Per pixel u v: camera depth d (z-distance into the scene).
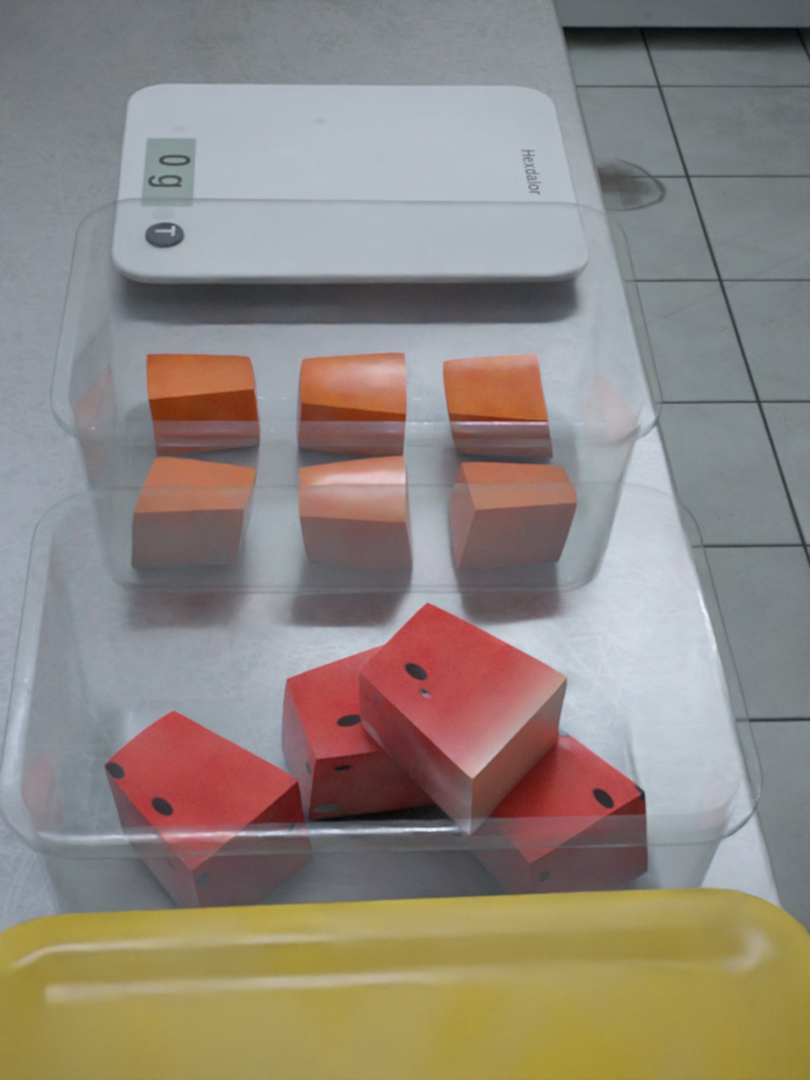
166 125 0.879
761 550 1.933
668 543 0.699
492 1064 0.427
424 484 0.719
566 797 0.552
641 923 0.453
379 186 0.846
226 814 0.542
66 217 0.849
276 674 0.641
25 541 0.686
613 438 0.744
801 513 1.979
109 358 0.771
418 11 1.012
